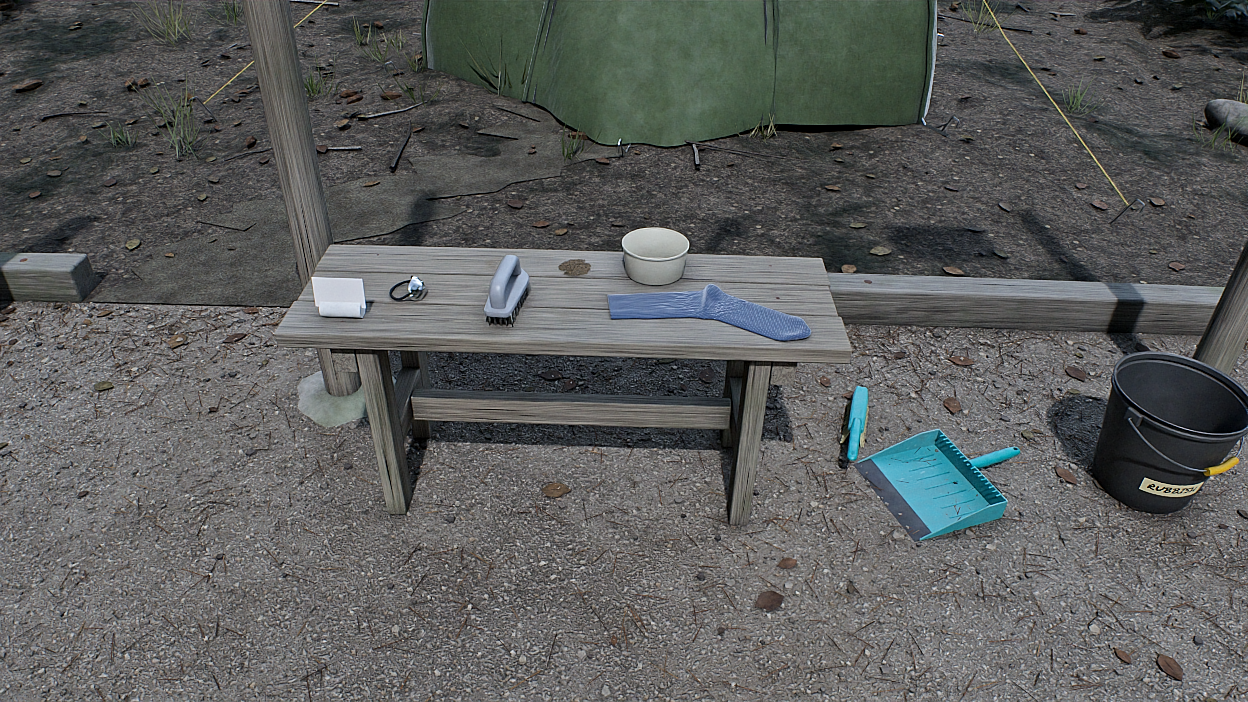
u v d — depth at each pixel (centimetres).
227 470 184.7
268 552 165.7
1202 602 160.4
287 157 168.6
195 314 234.6
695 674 146.7
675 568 165.8
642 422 177.2
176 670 144.1
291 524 172.5
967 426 202.6
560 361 219.7
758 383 154.1
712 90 327.7
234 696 140.6
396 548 168.2
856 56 338.1
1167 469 170.8
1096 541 173.2
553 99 345.1
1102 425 185.3
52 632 149.0
